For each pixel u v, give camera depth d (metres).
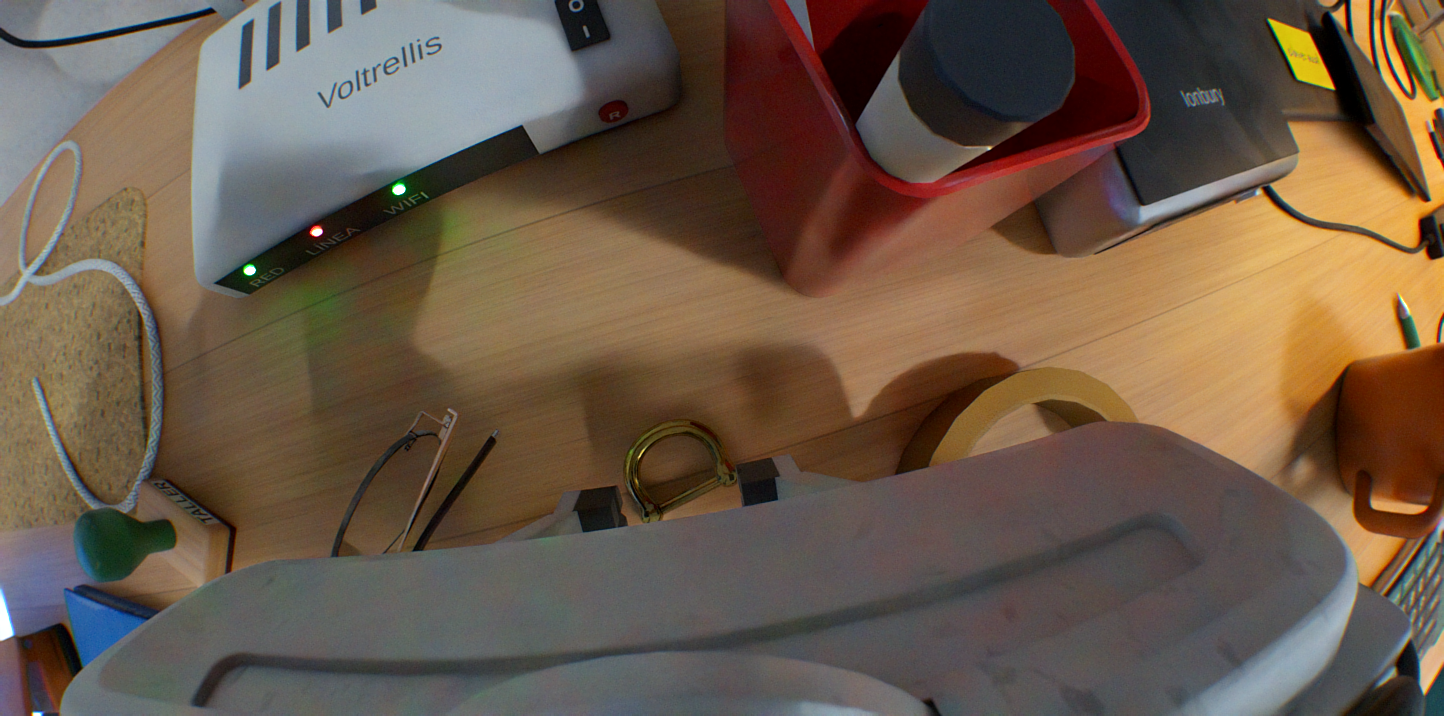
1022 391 0.150
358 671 0.064
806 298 0.177
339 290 0.176
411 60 0.150
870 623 0.064
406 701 0.058
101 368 0.170
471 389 0.173
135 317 0.172
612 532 0.098
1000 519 0.076
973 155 0.063
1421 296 0.183
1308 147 0.190
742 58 0.116
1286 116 0.177
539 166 0.181
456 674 0.064
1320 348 0.178
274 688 0.059
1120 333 0.177
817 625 0.065
